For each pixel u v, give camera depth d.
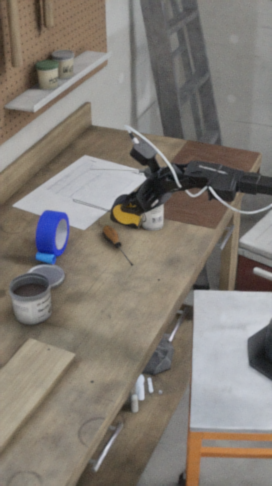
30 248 1.839
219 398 1.471
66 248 1.836
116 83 2.684
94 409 1.357
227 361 1.567
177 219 1.945
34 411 1.348
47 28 2.056
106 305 1.633
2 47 1.854
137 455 2.079
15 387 1.383
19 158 2.088
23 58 1.969
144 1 2.599
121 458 2.070
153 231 1.897
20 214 1.986
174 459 2.337
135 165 2.225
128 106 2.846
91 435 1.300
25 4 1.910
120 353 1.494
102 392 1.396
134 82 2.853
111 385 1.413
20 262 1.786
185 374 2.374
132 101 2.876
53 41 2.109
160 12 2.563
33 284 1.619
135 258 1.792
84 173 2.184
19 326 1.573
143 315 1.600
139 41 2.811
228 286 2.456
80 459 1.251
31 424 1.324
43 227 1.742
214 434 1.415
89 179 2.150
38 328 1.567
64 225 1.819
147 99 3.033
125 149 2.324
